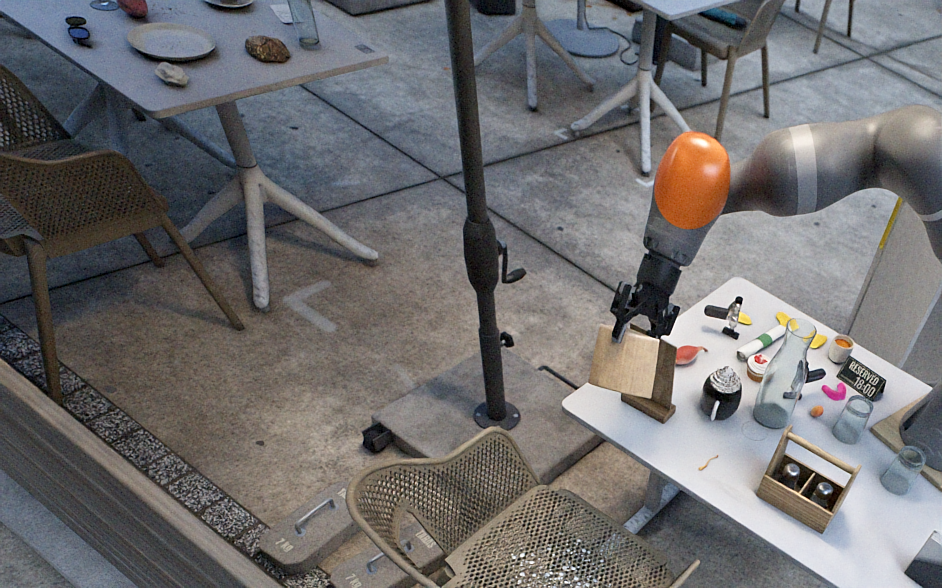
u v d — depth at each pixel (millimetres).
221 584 803
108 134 2836
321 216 2545
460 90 1483
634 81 3403
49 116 2035
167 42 1944
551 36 3621
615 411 1564
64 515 1552
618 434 1527
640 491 2360
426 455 2166
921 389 1833
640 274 1250
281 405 2258
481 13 4133
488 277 1843
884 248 2538
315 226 2545
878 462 1644
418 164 3156
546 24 4177
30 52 3037
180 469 2053
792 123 4160
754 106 4184
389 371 2432
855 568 1452
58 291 2334
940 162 1123
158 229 2591
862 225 3655
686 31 3514
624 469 2400
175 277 2475
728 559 2276
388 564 1952
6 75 1939
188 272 2501
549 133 3535
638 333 1328
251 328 2414
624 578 1624
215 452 2112
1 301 2264
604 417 1547
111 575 1729
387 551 1125
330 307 2547
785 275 3254
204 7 2098
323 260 2678
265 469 2114
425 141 3270
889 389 1805
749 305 1885
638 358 1308
